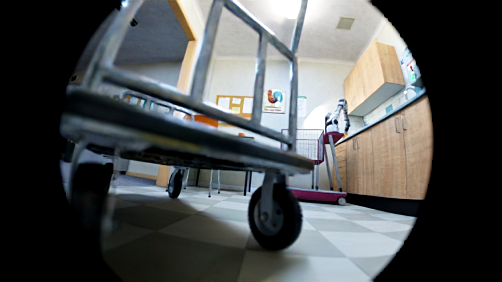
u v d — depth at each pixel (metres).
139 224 0.539
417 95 0.975
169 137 0.229
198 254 0.397
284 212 0.448
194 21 2.300
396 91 1.863
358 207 1.664
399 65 1.767
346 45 2.636
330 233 0.682
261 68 0.467
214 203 1.217
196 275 0.302
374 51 1.909
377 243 0.534
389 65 1.781
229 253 0.426
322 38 2.591
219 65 3.319
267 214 0.475
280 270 0.356
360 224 0.863
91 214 0.165
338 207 1.603
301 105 2.925
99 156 2.679
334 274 0.336
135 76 0.251
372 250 0.470
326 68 3.045
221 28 2.638
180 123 0.240
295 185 2.626
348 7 1.948
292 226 0.421
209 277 0.302
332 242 0.565
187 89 2.352
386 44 1.854
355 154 1.936
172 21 2.525
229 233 0.593
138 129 0.202
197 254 0.396
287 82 3.061
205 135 0.263
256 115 0.435
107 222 0.228
